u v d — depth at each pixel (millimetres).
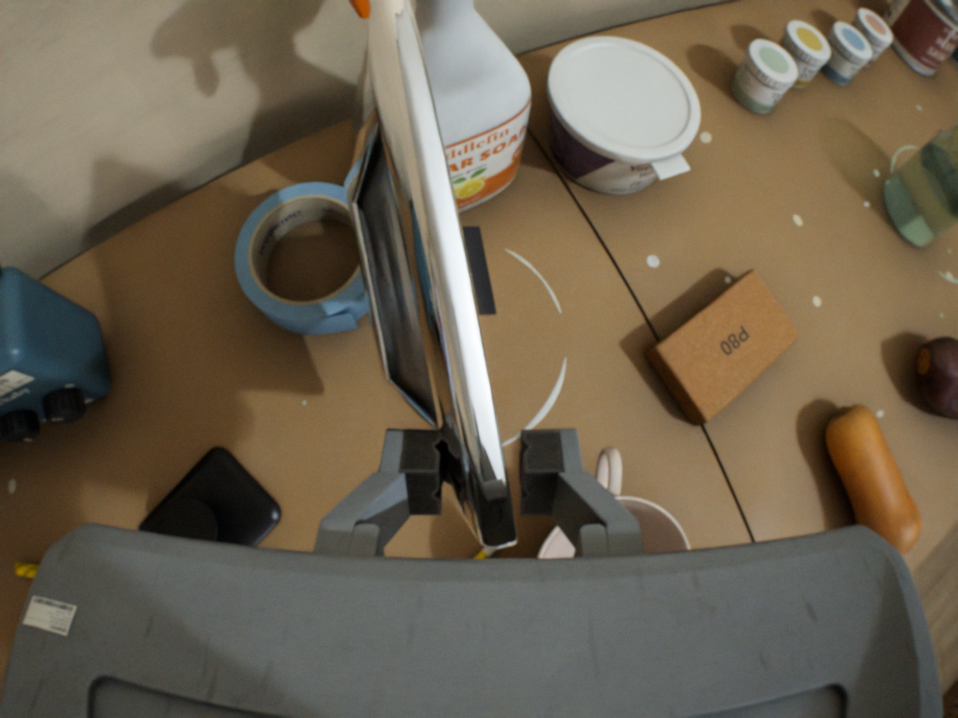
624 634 94
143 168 426
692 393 359
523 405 391
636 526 122
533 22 462
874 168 422
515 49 492
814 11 475
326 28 380
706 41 463
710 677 83
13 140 320
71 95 318
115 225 471
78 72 305
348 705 87
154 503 388
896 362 377
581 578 105
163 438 400
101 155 386
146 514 386
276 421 398
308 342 411
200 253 433
